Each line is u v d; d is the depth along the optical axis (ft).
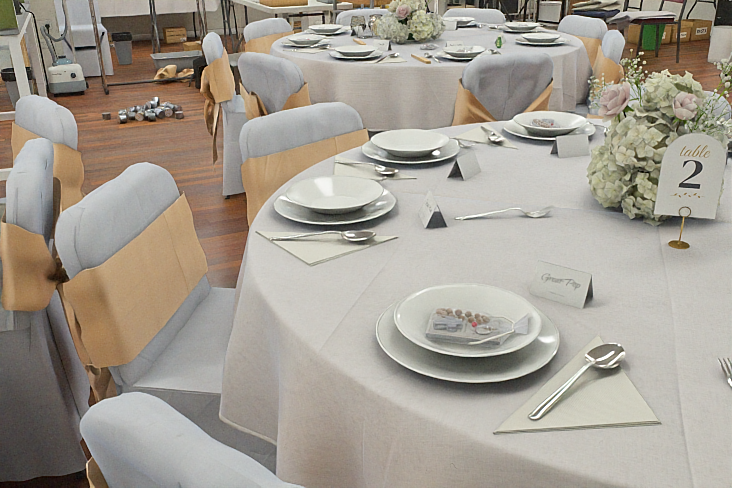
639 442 2.566
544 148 6.029
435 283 3.751
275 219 4.632
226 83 11.322
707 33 28.115
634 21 23.061
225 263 9.735
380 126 10.264
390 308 3.384
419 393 2.860
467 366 3.002
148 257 4.847
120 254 4.511
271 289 3.719
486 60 9.257
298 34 13.131
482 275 3.829
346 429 3.124
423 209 4.614
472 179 5.310
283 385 3.394
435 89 9.909
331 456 3.242
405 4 11.757
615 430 2.629
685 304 3.498
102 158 14.458
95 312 4.363
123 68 24.319
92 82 22.063
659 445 2.549
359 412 2.996
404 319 3.188
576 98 11.467
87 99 19.757
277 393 3.849
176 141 15.561
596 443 2.565
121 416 2.452
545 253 4.075
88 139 15.838
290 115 6.542
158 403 2.497
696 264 3.910
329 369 3.082
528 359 3.000
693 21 28.773
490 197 4.945
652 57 24.578
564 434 2.613
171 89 20.849
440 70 9.803
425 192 5.062
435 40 12.109
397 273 3.869
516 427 2.641
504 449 2.549
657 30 24.249
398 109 9.997
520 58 9.440
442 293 3.416
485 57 9.278
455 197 4.957
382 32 11.861
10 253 5.007
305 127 6.628
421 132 6.124
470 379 2.839
